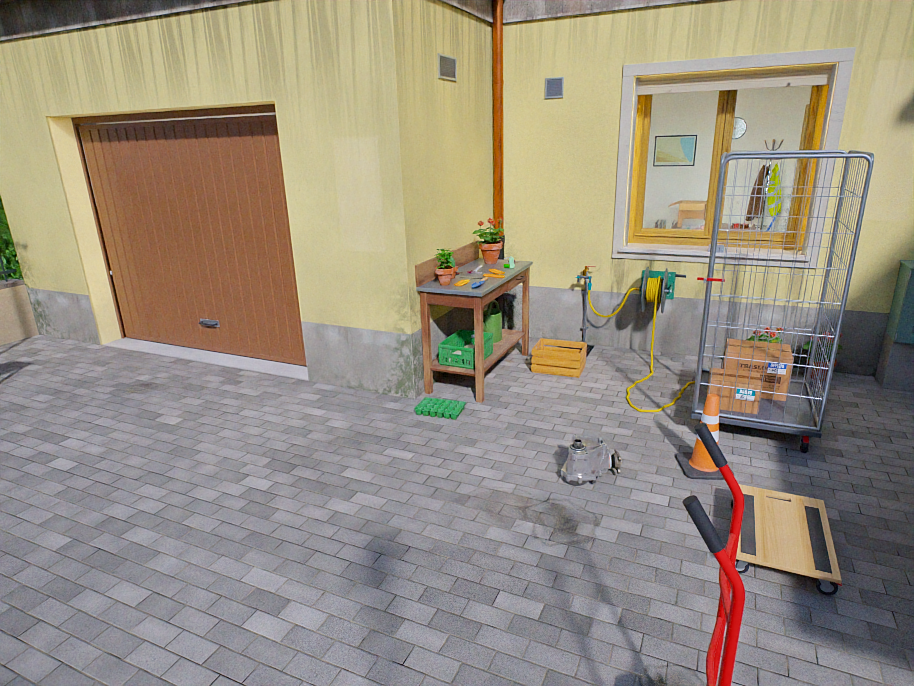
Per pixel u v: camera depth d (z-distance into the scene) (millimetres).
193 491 3294
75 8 4569
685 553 2696
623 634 2266
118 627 2367
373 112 3810
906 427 3780
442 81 4236
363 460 3567
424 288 4184
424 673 2123
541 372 4810
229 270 5130
